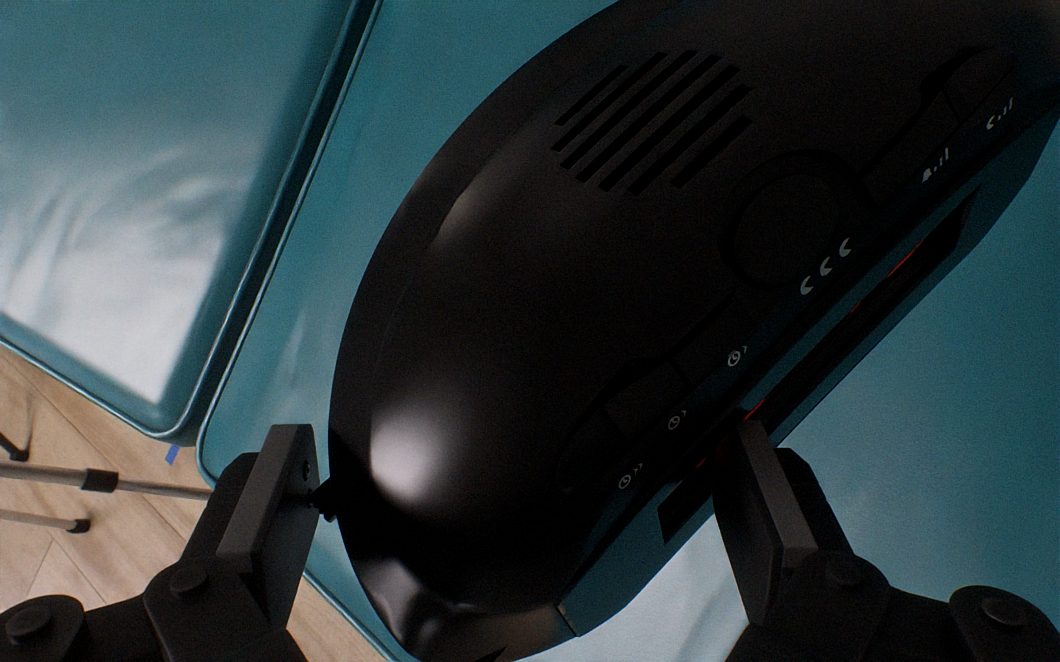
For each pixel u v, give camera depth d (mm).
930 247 203
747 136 155
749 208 152
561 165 164
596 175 158
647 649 357
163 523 1618
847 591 131
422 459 155
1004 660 122
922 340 317
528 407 149
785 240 153
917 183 164
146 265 573
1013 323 303
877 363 324
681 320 147
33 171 610
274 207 548
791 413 192
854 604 129
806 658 115
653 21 187
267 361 522
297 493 163
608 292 149
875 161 160
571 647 376
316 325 502
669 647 352
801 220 153
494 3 462
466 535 151
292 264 525
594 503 149
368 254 487
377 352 169
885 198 159
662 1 194
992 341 305
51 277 601
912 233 170
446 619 156
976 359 307
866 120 157
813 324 162
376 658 1287
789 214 153
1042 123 185
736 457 162
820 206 155
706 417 158
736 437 166
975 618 128
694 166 159
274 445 165
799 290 157
